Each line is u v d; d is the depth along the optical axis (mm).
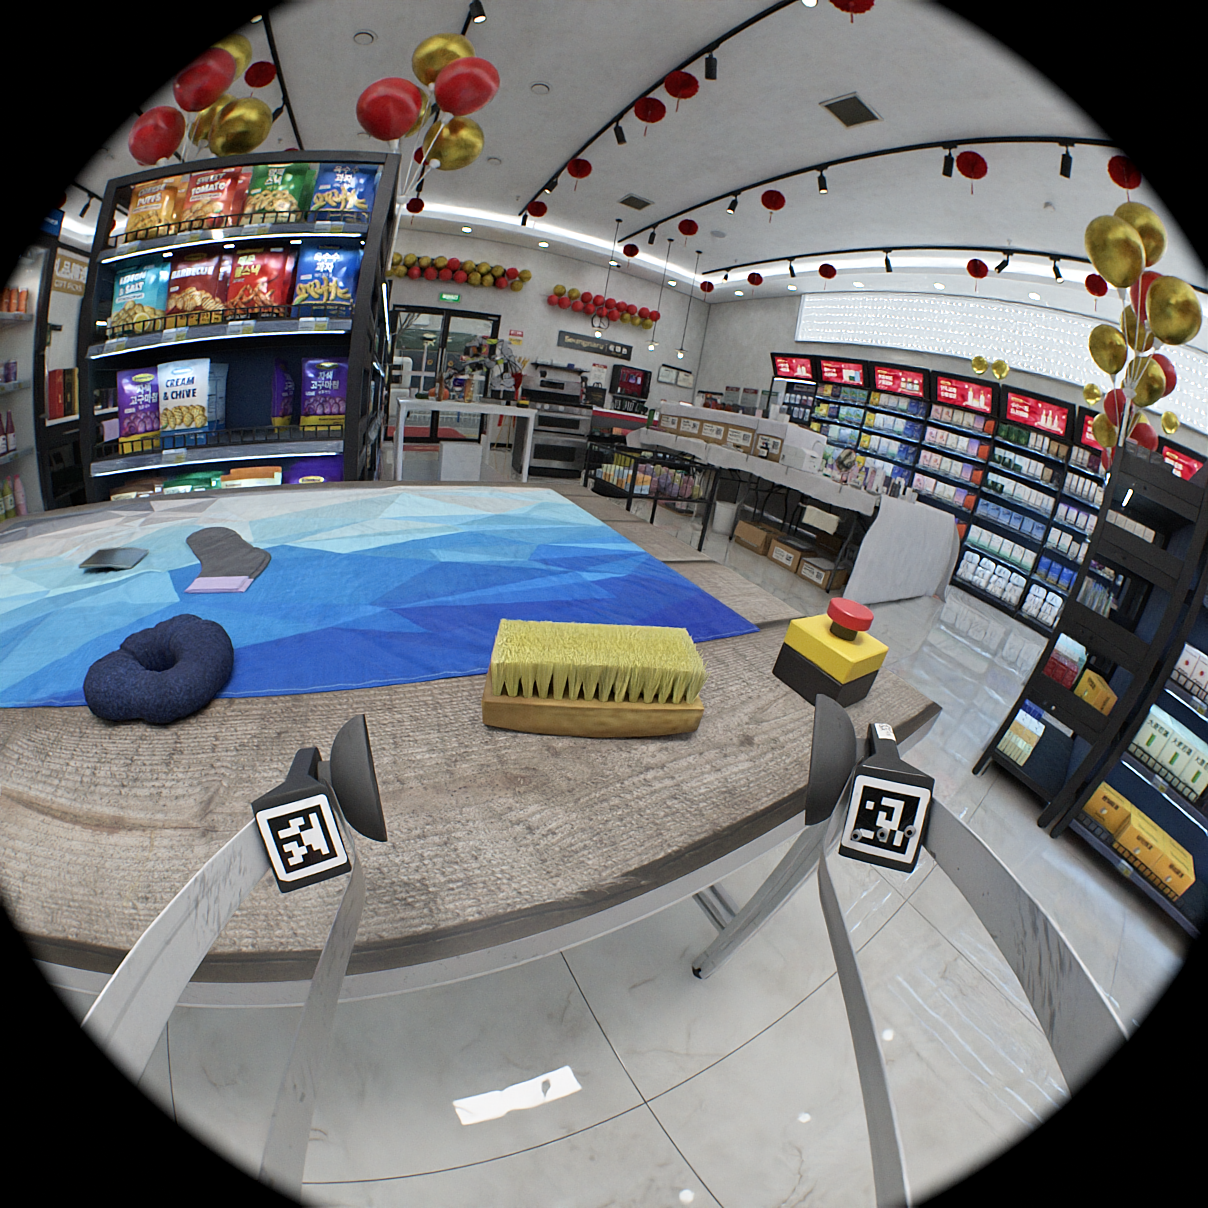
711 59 1314
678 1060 468
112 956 55
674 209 4097
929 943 648
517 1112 353
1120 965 353
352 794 95
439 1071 391
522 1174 249
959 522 3897
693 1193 228
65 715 133
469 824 187
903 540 2636
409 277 5046
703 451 3801
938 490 4114
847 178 2441
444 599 389
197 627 215
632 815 210
